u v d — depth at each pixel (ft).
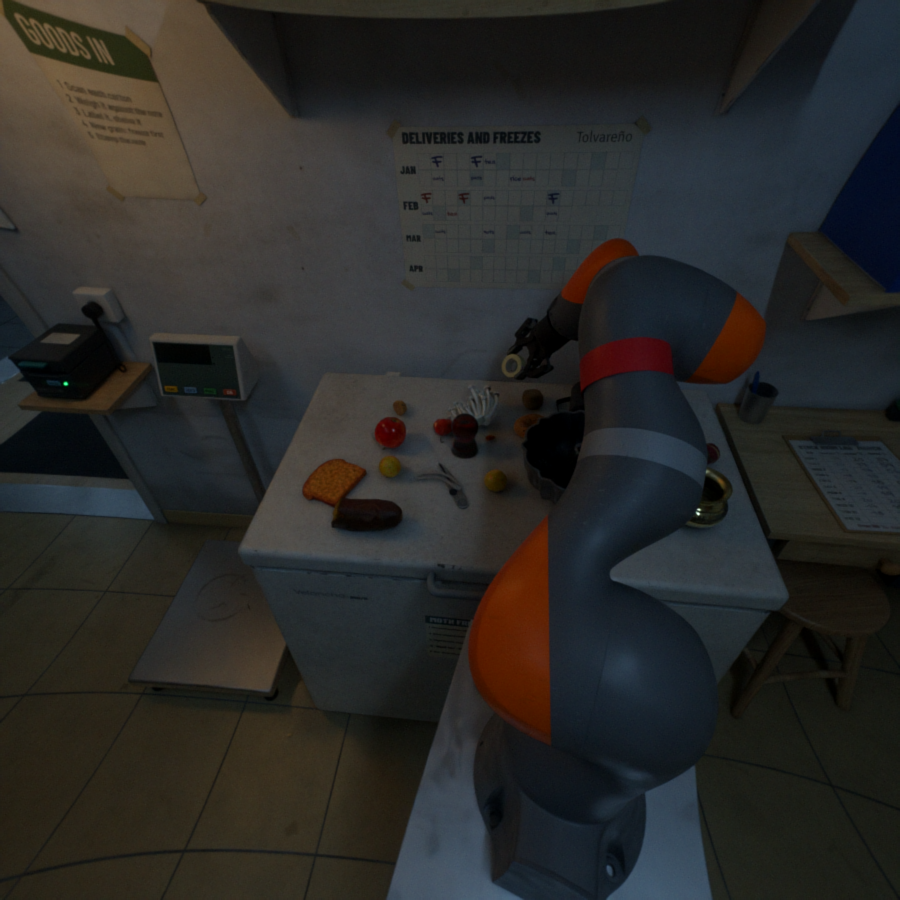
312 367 5.244
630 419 1.885
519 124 3.657
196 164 4.069
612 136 3.645
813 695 5.526
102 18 3.631
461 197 4.012
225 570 6.238
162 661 5.464
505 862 2.194
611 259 3.167
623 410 1.912
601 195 3.901
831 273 3.455
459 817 2.495
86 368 4.950
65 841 4.895
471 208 4.057
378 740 5.229
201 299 4.859
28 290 5.011
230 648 5.544
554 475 3.904
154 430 6.094
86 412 4.921
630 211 3.959
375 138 3.810
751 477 4.313
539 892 2.141
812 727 5.325
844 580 4.796
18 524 7.305
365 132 3.791
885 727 5.389
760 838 4.747
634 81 3.444
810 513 4.038
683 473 1.810
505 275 4.385
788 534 3.914
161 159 4.075
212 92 3.748
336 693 4.965
